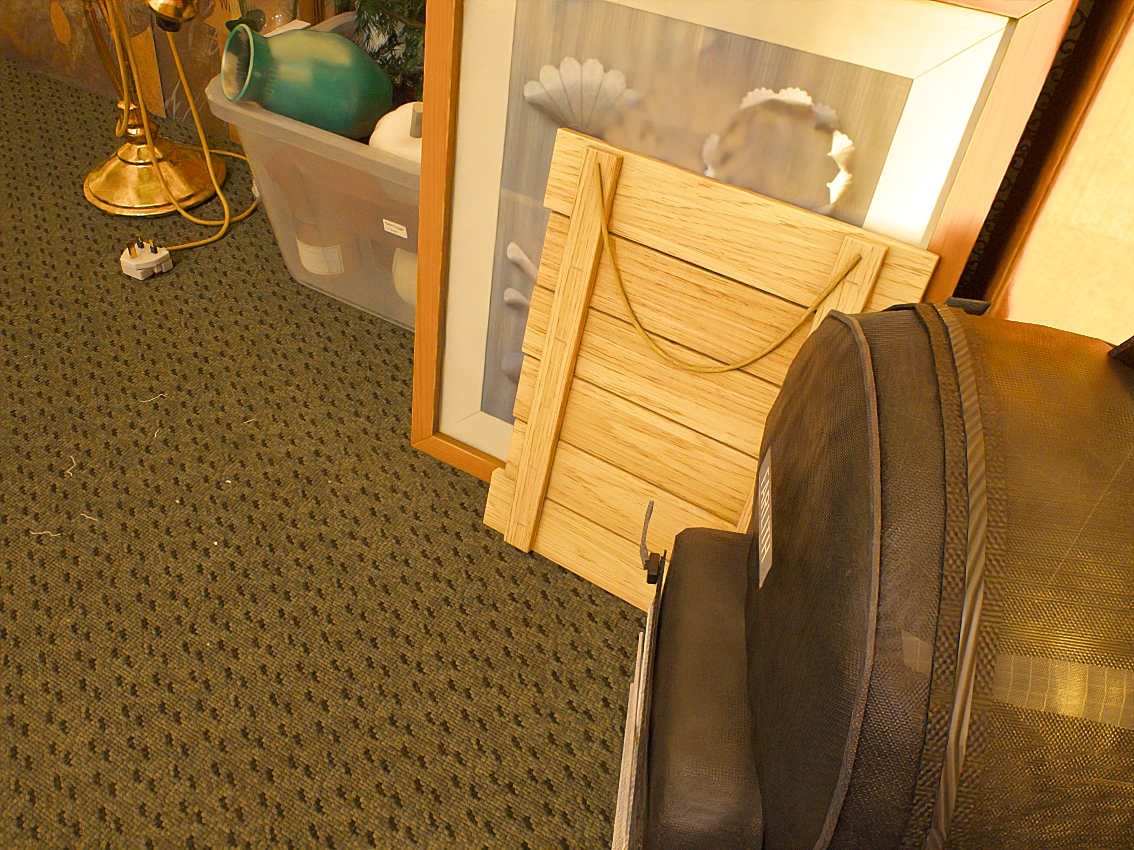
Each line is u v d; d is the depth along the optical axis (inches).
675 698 18.35
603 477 30.20
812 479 16.09
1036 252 20.30
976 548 13.01
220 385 38.78
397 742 27.93
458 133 28.86
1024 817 13.08
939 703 12.87
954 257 22.67
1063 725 12.87
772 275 24.75
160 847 25.54
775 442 18.85
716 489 28.11
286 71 35.20
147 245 44.11
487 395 33.86
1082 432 13.86
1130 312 20.13
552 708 28.89
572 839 26.08
